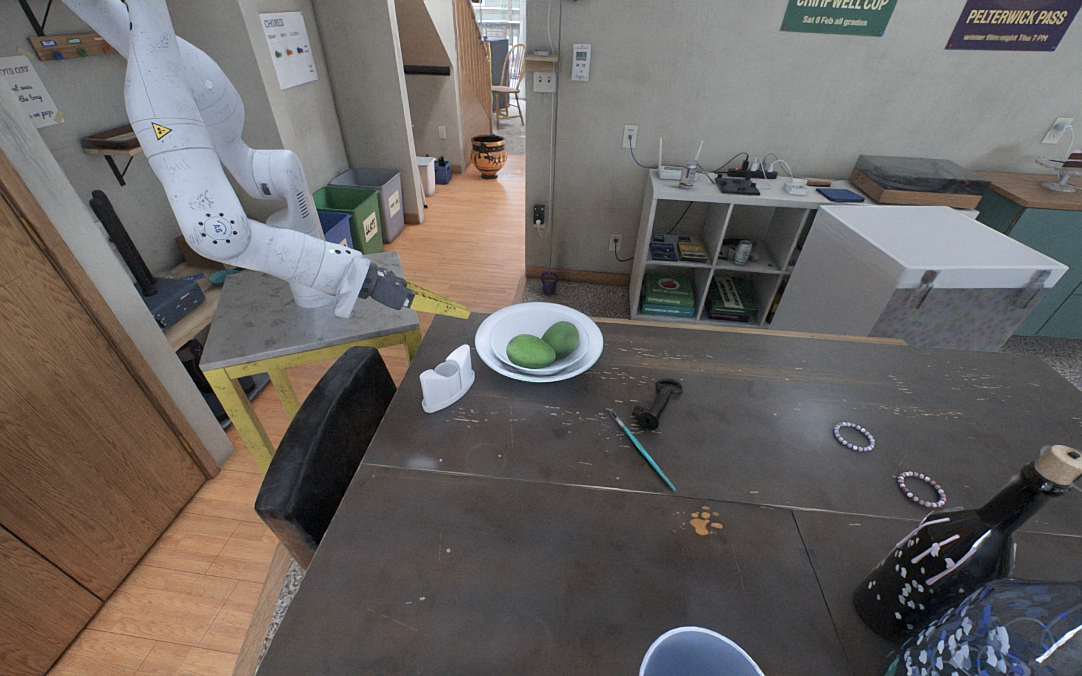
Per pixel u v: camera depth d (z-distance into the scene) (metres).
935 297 1.528
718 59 2.150
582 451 0.764
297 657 0.522
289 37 2.634
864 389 0.899
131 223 1.841
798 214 2.219
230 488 1.713
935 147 2.256
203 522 1.603
